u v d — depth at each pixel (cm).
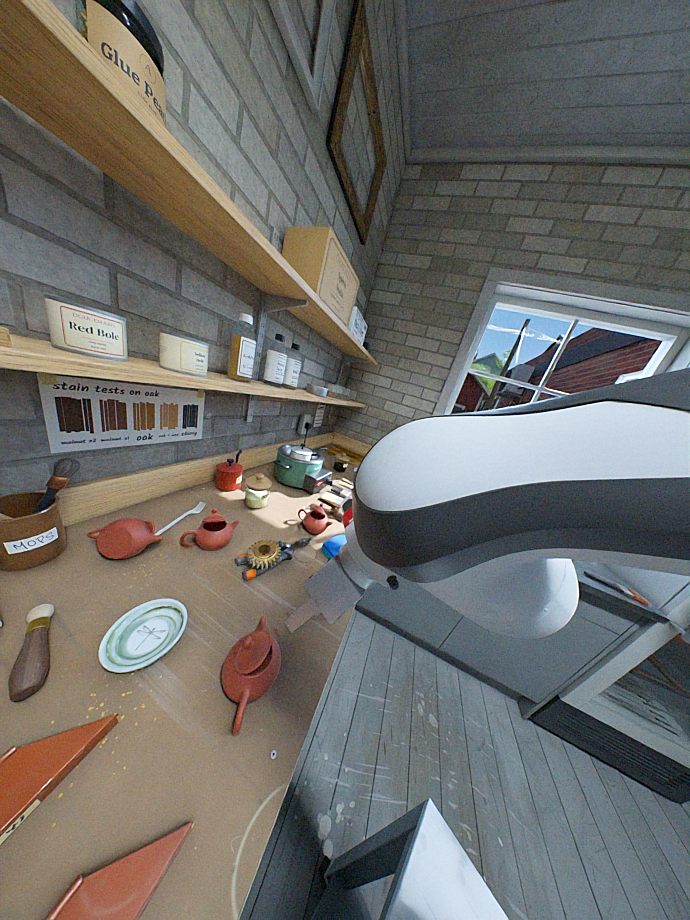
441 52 72.1
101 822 16.2
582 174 88.0
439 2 62.3
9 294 26.7
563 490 5.5
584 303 100.9
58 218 27.8
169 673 25.9
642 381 6.1
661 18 53.6
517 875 59.5
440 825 28.6
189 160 25.0
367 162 82.3
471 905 23.6
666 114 69.1
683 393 5.1
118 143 23.6
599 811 75.8
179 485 59.9
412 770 75.1
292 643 33.4
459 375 124.0
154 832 16.5
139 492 50.4
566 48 63.4
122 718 21.5
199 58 33.1
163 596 34.0
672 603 68.0
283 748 23.0
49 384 32.8
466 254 110.4
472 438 8.2
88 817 16.2
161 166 25.5
